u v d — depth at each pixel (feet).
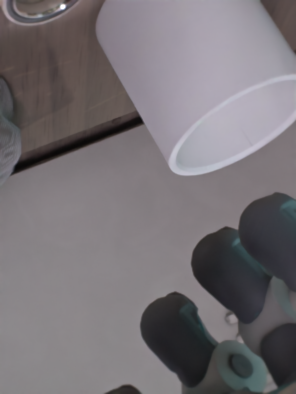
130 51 1.231
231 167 2.168
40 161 2.224
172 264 2.039
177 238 2.069
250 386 0.426
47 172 2.103
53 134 1.537
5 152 1.270
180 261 2.045
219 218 2.104
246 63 1.159
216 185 2.142
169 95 1.186
